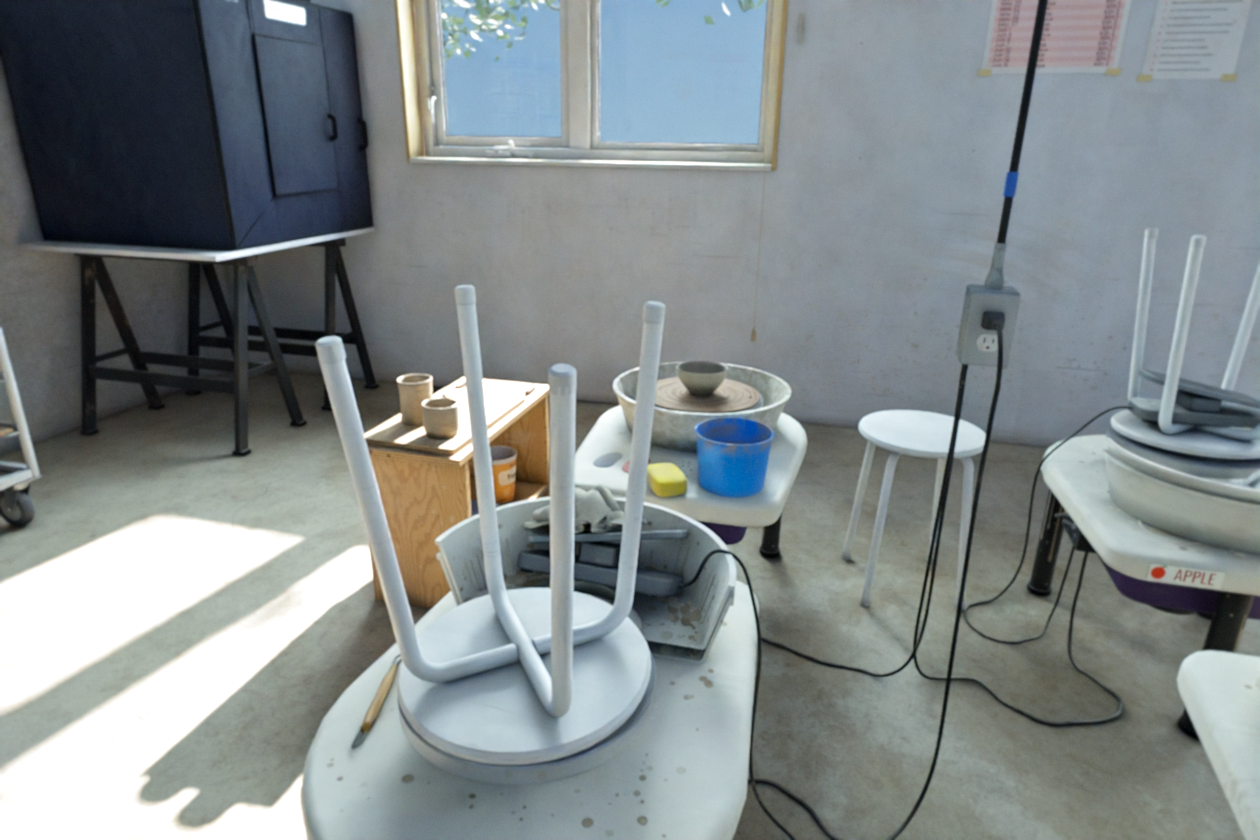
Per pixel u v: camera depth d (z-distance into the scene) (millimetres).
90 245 2866
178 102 2624
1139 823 1404
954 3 2733
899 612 2021
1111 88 2693
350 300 3518
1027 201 2871
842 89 2913
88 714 1635
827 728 1621
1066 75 2715
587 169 3260
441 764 866
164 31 2553
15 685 1718
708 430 1768
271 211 2906
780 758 1541
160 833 1360
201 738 1574
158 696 1689
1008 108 2792
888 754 1554
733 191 3134
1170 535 1536
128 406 3434
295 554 2264
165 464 2865
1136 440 1786
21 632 1899
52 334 3069
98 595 2053
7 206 2857
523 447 2386
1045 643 1904
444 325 3675
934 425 2026
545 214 3371
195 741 1566
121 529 2394
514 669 953
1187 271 1591
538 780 850
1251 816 914
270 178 2887
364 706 1052
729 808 904
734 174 3112
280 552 2274
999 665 1822
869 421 2050
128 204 2813
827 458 2990
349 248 3676
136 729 1596
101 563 2205
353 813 887
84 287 3043
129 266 3368
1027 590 2127
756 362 3337
